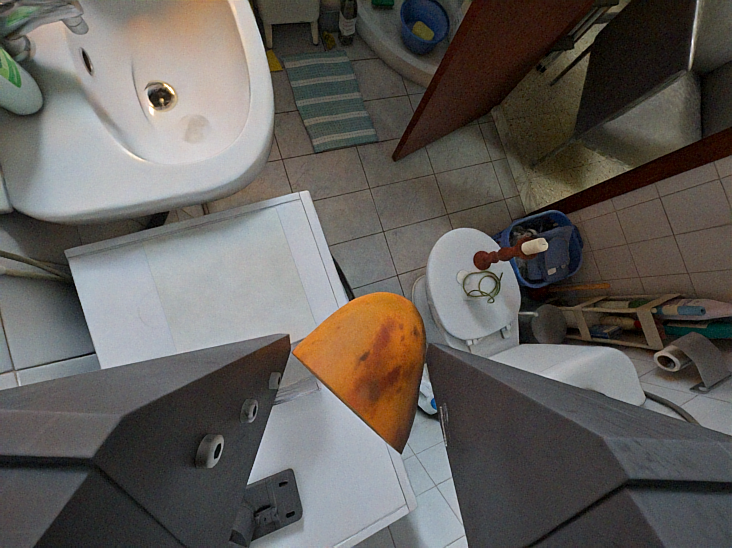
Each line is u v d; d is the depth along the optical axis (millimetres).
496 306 1016
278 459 422
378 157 1455
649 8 1189
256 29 452
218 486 63
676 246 998
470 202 1545
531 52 1163
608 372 722
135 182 387
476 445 74
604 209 1188
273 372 100
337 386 103
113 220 406
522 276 1307
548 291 1467
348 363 108
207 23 509
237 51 486
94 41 447
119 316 399
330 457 438
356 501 439
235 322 430
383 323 123
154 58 513
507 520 58
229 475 69
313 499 426
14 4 329
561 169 1714
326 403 446
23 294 352
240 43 461
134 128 464
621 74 1212
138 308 405
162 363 60
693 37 985
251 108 436
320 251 473
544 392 58
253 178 454
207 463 53
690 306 889
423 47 1471
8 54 340
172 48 518
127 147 412
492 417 67
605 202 1176
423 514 635
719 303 877
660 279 1071
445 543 554
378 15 1501
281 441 426
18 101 346
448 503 644
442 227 1489
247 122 432
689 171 912
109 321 395
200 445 53
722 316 863
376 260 1388
